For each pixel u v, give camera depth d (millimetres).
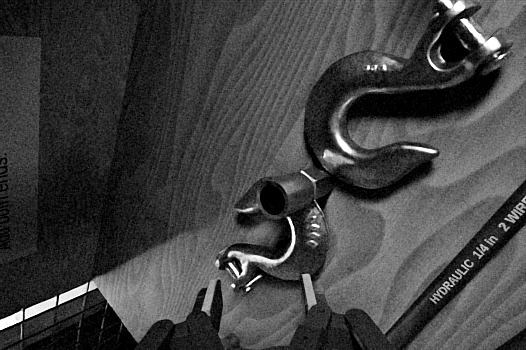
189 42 320
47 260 463
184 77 333
